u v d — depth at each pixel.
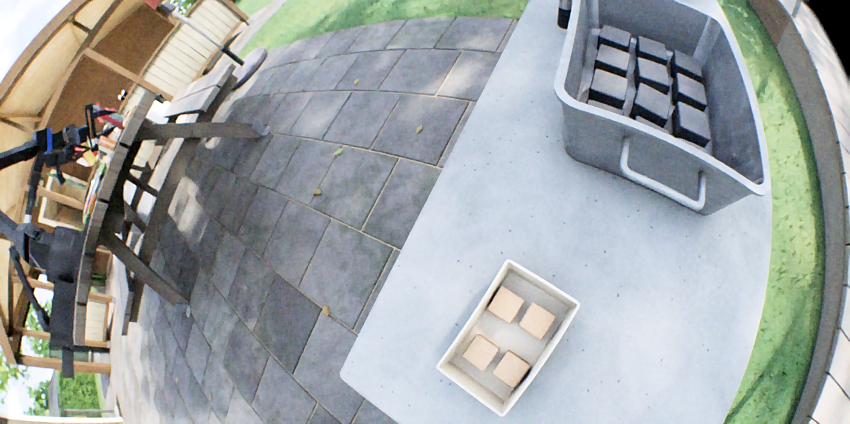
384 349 0.306
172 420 1.394
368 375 0.308
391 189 0.909
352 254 0.923
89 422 1.737
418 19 1.076
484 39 0.876
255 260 1.160
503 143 0.292
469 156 0.307
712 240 0.164
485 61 0.853
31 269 2.128
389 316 0.312
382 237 0.886
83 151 0.485
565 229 0.246
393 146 0.945
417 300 0.301
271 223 1.157
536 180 0.268
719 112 0.136
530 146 0.277
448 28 0.982
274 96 1.477
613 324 0.208
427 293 0.298
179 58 2.308
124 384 2.242
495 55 0.840
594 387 0.204
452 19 0.978
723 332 0.143
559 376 0.222
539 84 0.283
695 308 0.166
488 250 0.278
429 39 1.003
